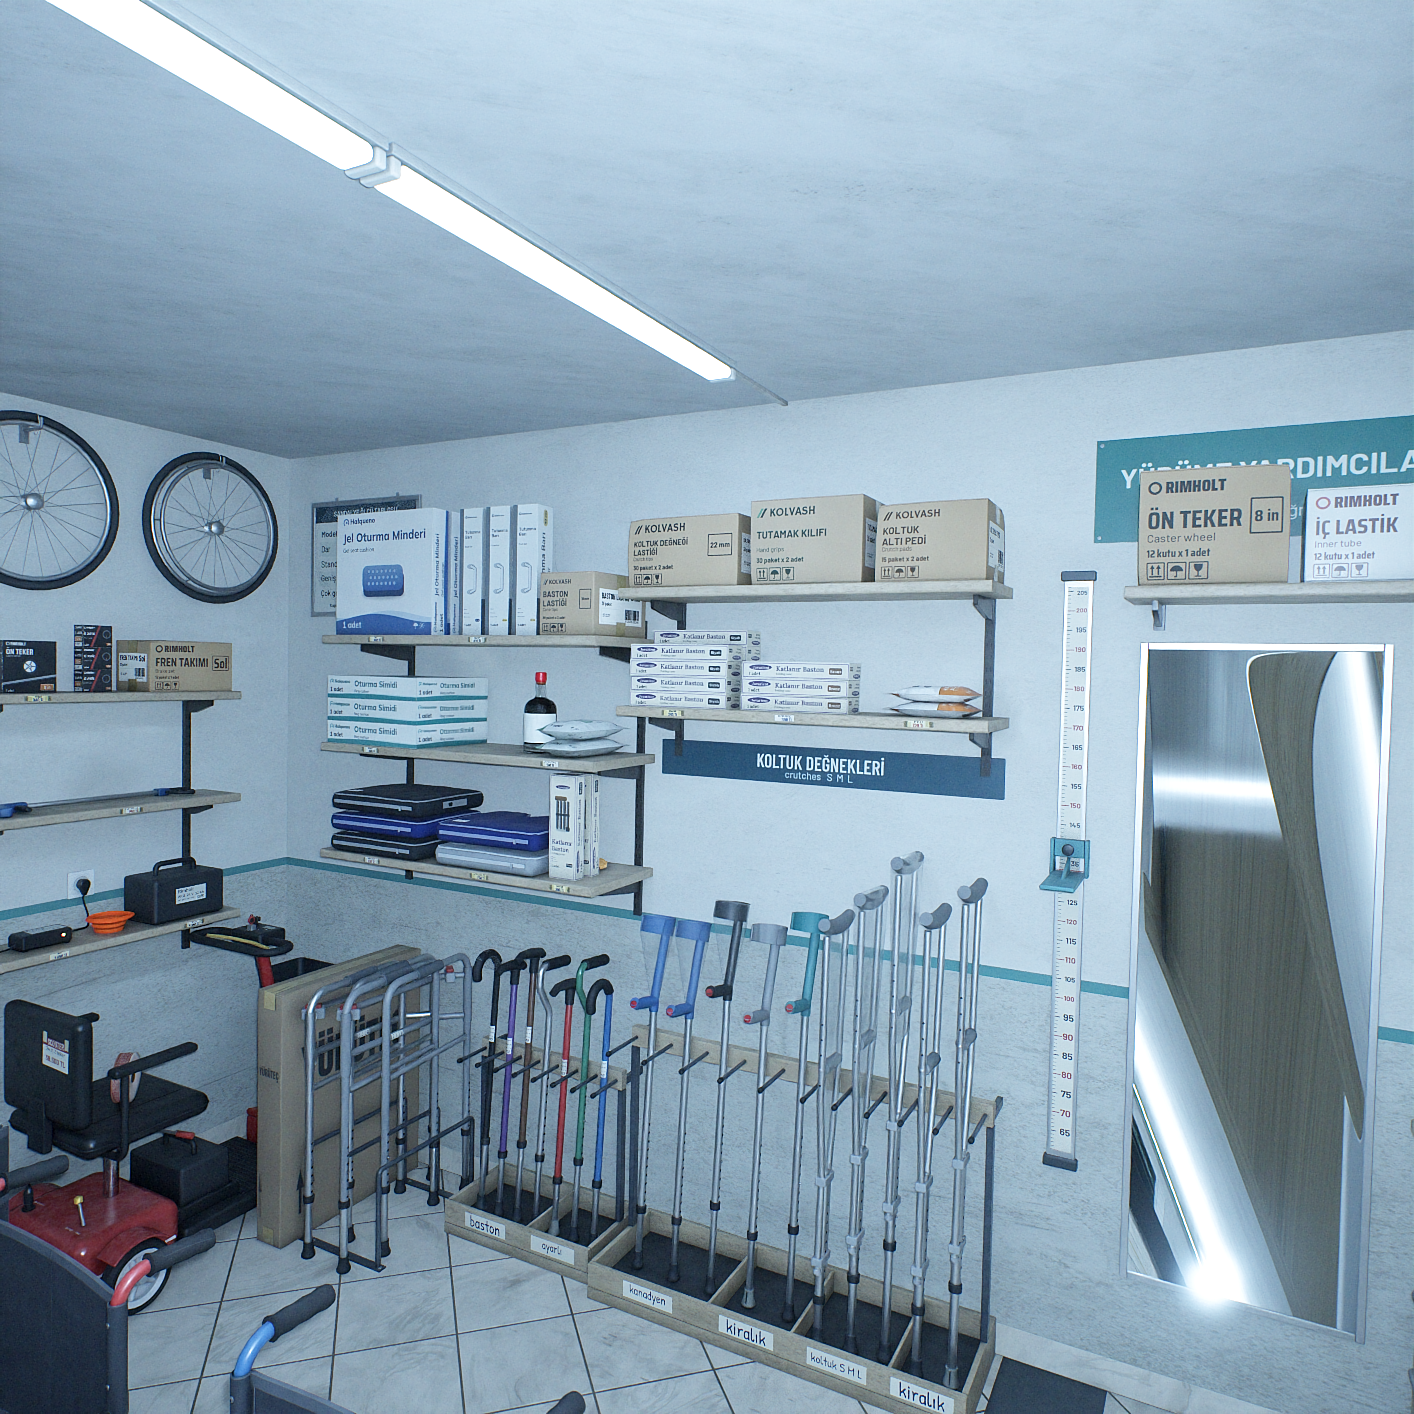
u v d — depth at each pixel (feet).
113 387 9.595
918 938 9.109
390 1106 11.324
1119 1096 8.331
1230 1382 7.982
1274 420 7.718
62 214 5.845
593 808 9.828
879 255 6.189
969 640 8.844
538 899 11.126
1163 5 3.831
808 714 8.584
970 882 8.879
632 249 6.174
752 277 6.578
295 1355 8.648
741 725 9.910
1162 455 8.076
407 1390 8.260
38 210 5.799
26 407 10.060
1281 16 3.881
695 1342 8.919
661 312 7.262
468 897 11.601
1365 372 7.438
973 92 4.431
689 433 10.124
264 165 5.216
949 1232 9.024
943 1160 9.038
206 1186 10.223
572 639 9.397
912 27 3.993
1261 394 7.756
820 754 9.480
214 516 11.839
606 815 10.681
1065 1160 8.450
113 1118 9.355
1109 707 8.313
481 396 9.650
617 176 5.257
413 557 10.424
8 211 5.820
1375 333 7.398
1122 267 6.296
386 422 10.779
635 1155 10.114
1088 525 8.363
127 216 5.855
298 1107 10.299
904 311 7.142
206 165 5.229
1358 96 4.402
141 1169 10.269
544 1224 10.360
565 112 4.658
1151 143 4.825
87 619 10.666
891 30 4.014
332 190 5.479
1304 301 6.800
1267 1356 7.856
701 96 4.505
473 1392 8.253
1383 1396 7.502
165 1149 10.380
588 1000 9.887
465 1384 8.342
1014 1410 8.154
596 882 9.600
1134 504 8.180
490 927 11.455
